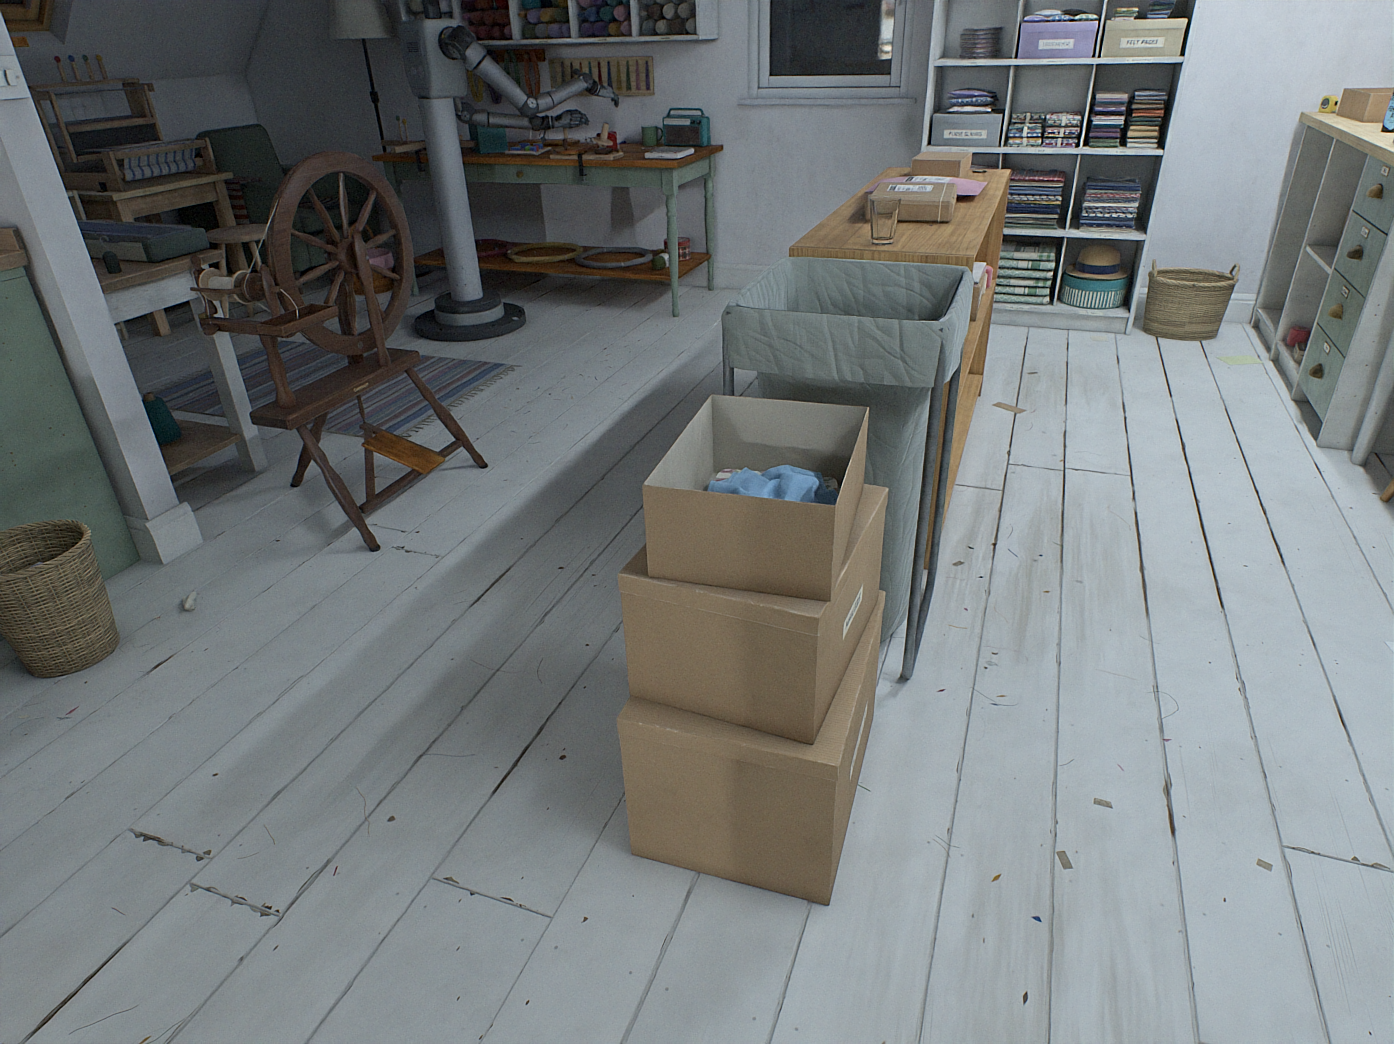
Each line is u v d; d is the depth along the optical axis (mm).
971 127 3817
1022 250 4037
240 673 2029
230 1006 1330
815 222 4568
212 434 2908
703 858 1494
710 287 4830
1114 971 1340
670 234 4208
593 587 2301
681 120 4420
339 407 3457
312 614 2229
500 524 2609
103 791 1721
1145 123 3628
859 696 1453
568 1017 1301
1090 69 3823
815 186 4483
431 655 2068
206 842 1603
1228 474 2760
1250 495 2637
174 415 3444
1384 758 1703
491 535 2553
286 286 2341
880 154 4306
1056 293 4027
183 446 2828
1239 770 1687
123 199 4084
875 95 4218
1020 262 4020
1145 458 2876
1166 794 1642
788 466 1472
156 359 4060
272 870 1546
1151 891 1460
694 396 3468
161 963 1395
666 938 1410
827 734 1351
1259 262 3966
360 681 1992
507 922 1442
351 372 2643
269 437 3228
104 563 2382
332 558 2465
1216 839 1548
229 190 4744
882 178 2905
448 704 1916
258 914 1469
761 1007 1306
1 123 1938
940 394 1586
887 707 1869
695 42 4360
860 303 1945
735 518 1219
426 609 2234
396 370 2721
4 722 1904
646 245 4953
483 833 1604
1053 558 2362
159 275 2500
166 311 4781
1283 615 2112
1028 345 3892
